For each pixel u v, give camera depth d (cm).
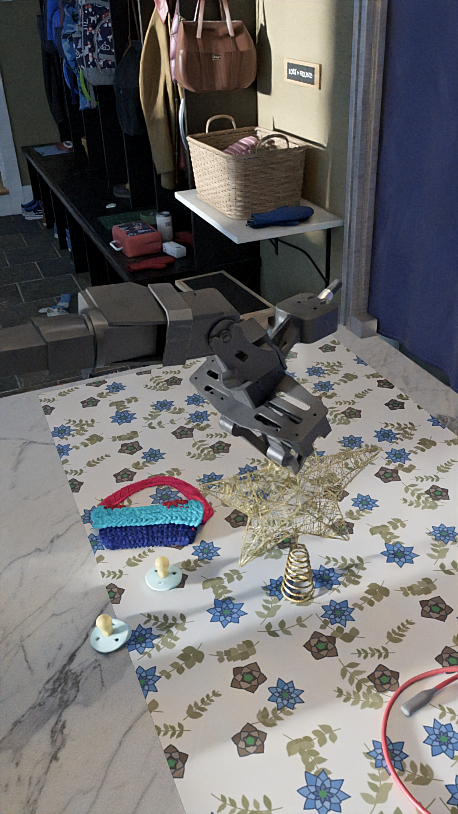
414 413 117.0
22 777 66.8
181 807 63.8
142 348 55.7
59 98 485.4
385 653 76.7
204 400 123.3
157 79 284.9
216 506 98.9
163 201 313.9
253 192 221.3
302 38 220.9
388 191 128.5
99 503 100.5
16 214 520.6
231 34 238.0
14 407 124.5
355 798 63.6
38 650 79.4
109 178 393.5
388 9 118.8
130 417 119.6
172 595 85.2
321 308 65.8
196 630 80.5
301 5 217.1
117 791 65.3
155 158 297.8
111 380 130.8
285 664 76.1
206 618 81.9
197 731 69.8
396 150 123.6
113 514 94.3
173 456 109.5
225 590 85.5
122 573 88.6
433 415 116.7
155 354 56.9
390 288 136.1
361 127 124.3
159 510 94.1
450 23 106.6
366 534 92.8
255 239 214.1
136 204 358.0
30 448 113.5
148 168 351.7
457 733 68.5
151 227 302.1
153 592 85.7
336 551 90.3
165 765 67.3
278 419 63.4
